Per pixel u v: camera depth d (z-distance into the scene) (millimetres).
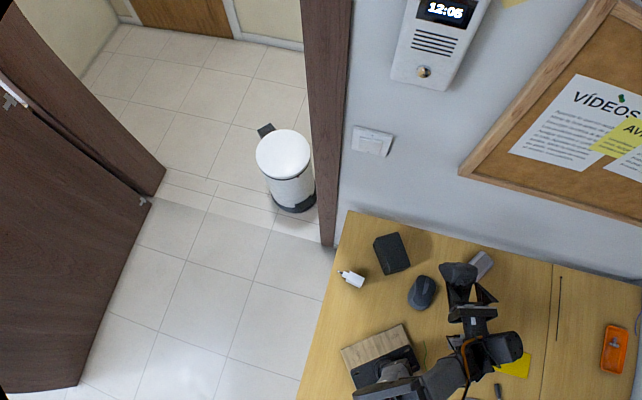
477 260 983
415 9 358
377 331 923
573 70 377
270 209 1851
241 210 1849
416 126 609
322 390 868
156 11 2203
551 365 879
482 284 968
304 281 1707
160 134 2034
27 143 1002
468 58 433
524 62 409
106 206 1487
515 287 963
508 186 667
